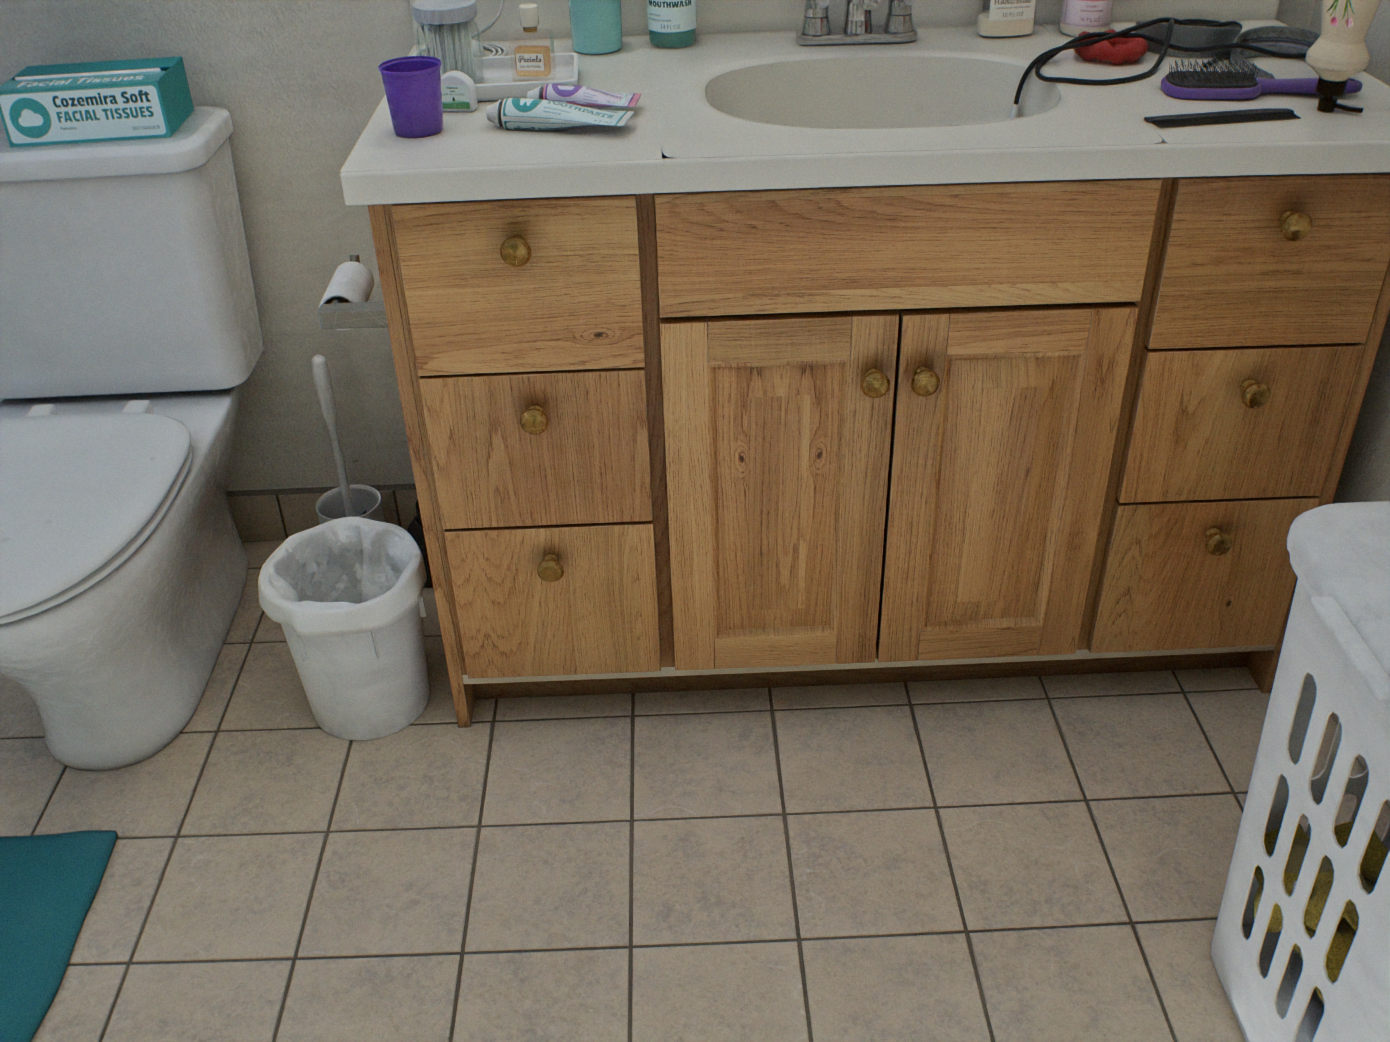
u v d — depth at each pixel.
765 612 1.738
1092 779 1.747
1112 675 1.920
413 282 1.449
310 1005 1.484
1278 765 1.280
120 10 1.763
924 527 1.663
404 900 1.608
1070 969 1.498
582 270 1.448
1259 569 1.720
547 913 1.587
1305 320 1.510
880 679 1.915
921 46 1.704
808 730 1.842
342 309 1.545
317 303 2.024
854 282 1.466
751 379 1.540
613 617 1.731
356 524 1.844
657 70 1.636
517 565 1.677
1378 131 1.383
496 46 1.748
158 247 1.753
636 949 1.539
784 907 1.586
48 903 1.600
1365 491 1.733
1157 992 1.470
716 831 1.690
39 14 1.761
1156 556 1.702
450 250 1.429
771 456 1.596
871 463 1.605
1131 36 1.621
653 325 1.511
